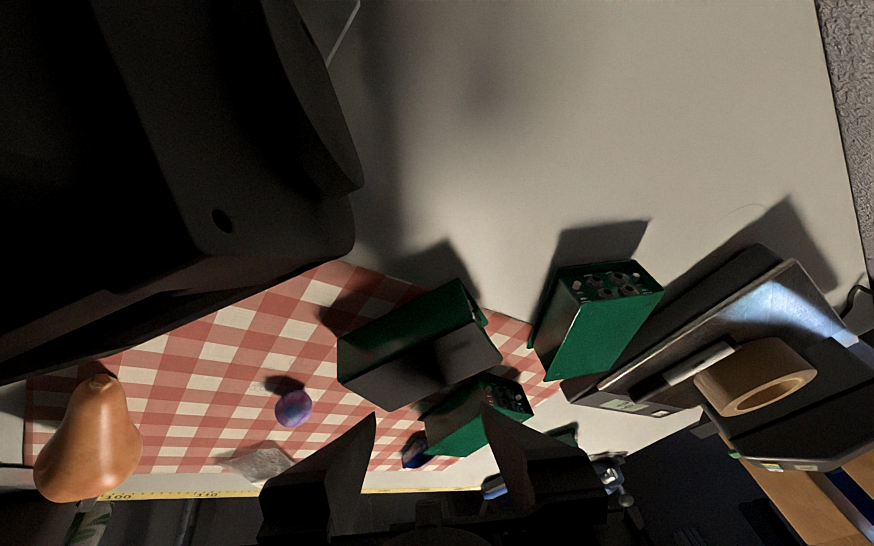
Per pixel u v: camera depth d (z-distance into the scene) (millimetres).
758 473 737
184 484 450
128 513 1962
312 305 278
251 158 53
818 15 223
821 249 396
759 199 311
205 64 51
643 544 2347
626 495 808
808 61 226
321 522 143
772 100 241
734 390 408
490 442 203
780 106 246
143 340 77
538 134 220
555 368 345
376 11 159
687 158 260
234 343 288
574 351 330
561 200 261
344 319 298
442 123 202
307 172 64
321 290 268
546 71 194
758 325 391
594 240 300
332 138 69
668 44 199
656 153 251
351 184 71
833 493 676
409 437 504
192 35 51
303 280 257
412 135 202
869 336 631
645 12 185
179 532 1657
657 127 236
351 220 94
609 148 239
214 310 76
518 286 321
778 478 711
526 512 137
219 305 73
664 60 205
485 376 417
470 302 316
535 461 145
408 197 230
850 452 473
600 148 237
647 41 195
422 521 124
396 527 136
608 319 303
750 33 205
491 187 239
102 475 278
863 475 633
